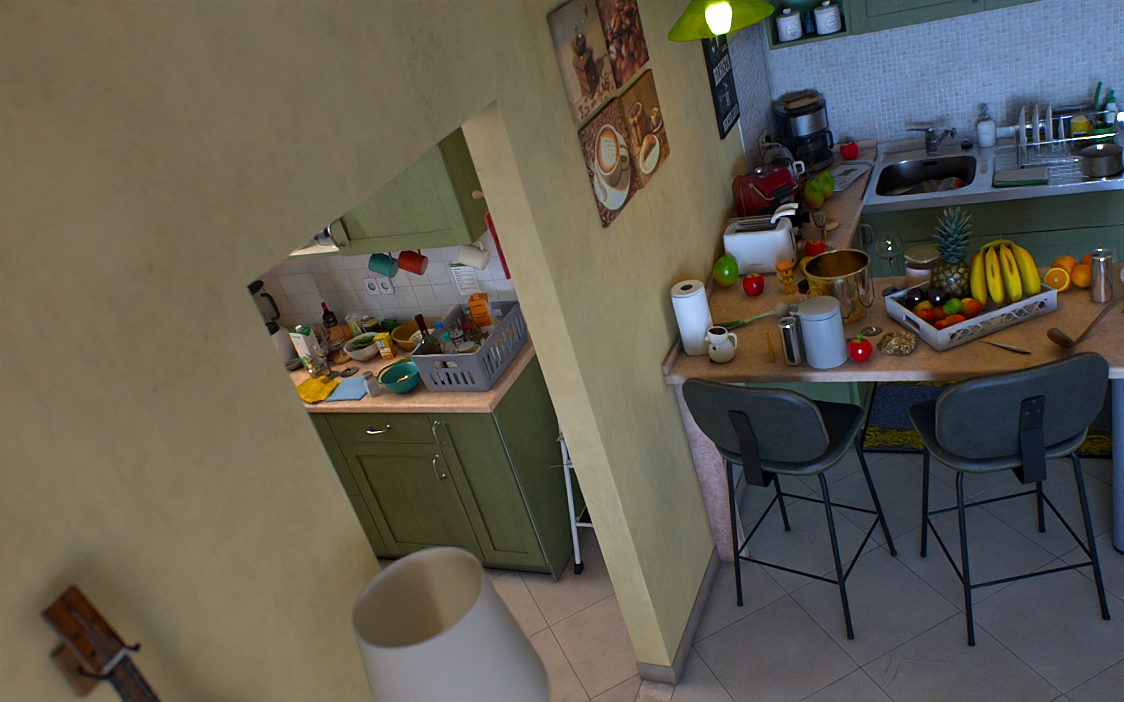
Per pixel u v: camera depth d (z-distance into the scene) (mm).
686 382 2928
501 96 2281
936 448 2794
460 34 2129
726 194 3874
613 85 2837
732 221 3653
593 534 3967
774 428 2804
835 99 4417
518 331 3629
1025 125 4006
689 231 3459
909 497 3647
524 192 2370
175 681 1391
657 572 3068
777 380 3006
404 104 1933
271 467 1572
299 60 1665
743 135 4093
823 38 3981
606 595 3632
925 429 2875
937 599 3188
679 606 3233
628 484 2885
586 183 2690
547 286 2499
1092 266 2804
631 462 2912
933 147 4275
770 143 4314
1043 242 3814
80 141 1283
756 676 3115
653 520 3054
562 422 2745
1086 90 3999
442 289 3924
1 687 1166
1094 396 2568
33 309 1216
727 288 3607
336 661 1698
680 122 3407
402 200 3316
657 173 3189
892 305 3059
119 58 1342
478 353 3345
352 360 3989
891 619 3168
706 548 3504
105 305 1308
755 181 3666
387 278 4006
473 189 3306
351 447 3796
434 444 3589
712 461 3378
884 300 3207
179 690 1397
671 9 3357
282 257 1610
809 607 3307
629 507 2886
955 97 4212
